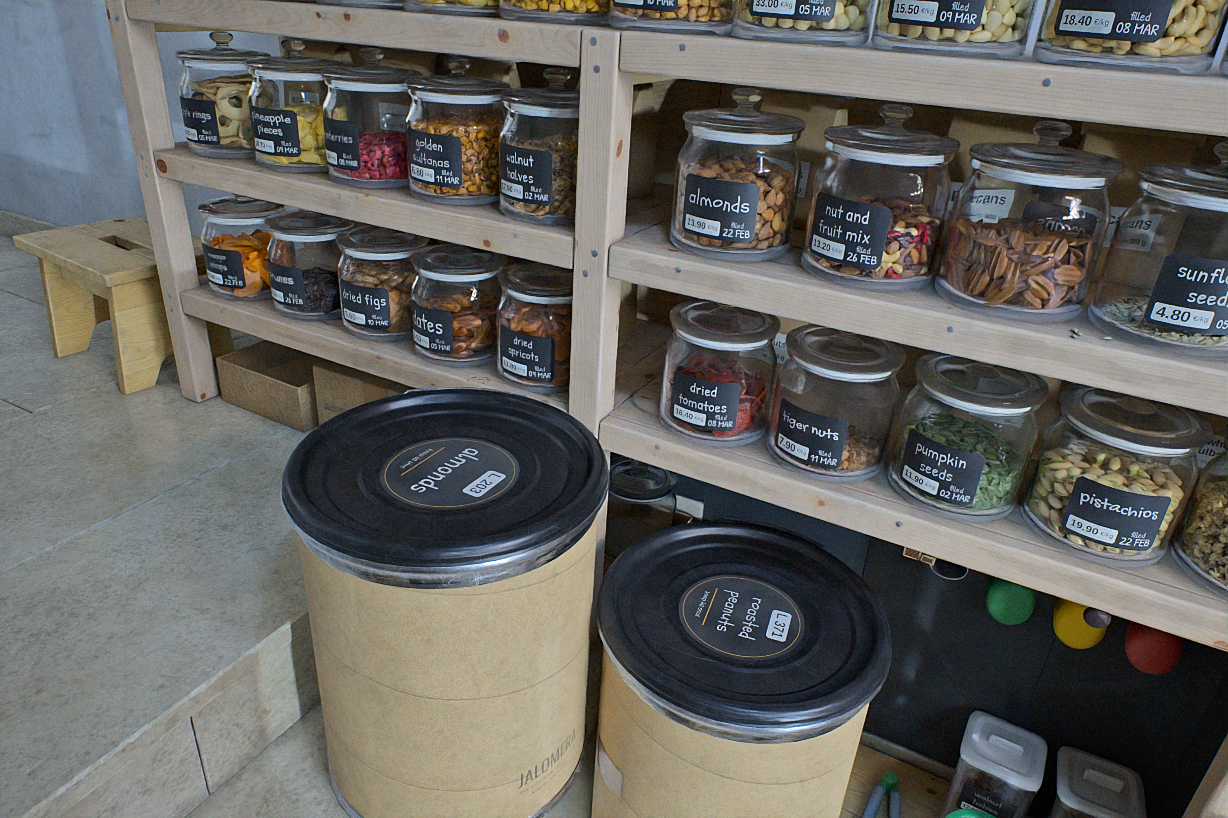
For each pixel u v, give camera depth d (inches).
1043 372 30.28
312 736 41.82
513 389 43.98
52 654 36.45
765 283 34.26
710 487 57.01
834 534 53.61
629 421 41.56
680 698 33.15
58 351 63.34
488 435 38.15
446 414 39.66
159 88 49.83
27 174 84.49
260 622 38.96
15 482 48.20
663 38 32.55
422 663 31.73
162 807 36.10
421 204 42.10
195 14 44.39
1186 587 31.68
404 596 30.30
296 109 47.13
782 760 34.02
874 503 35.81
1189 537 32.69
